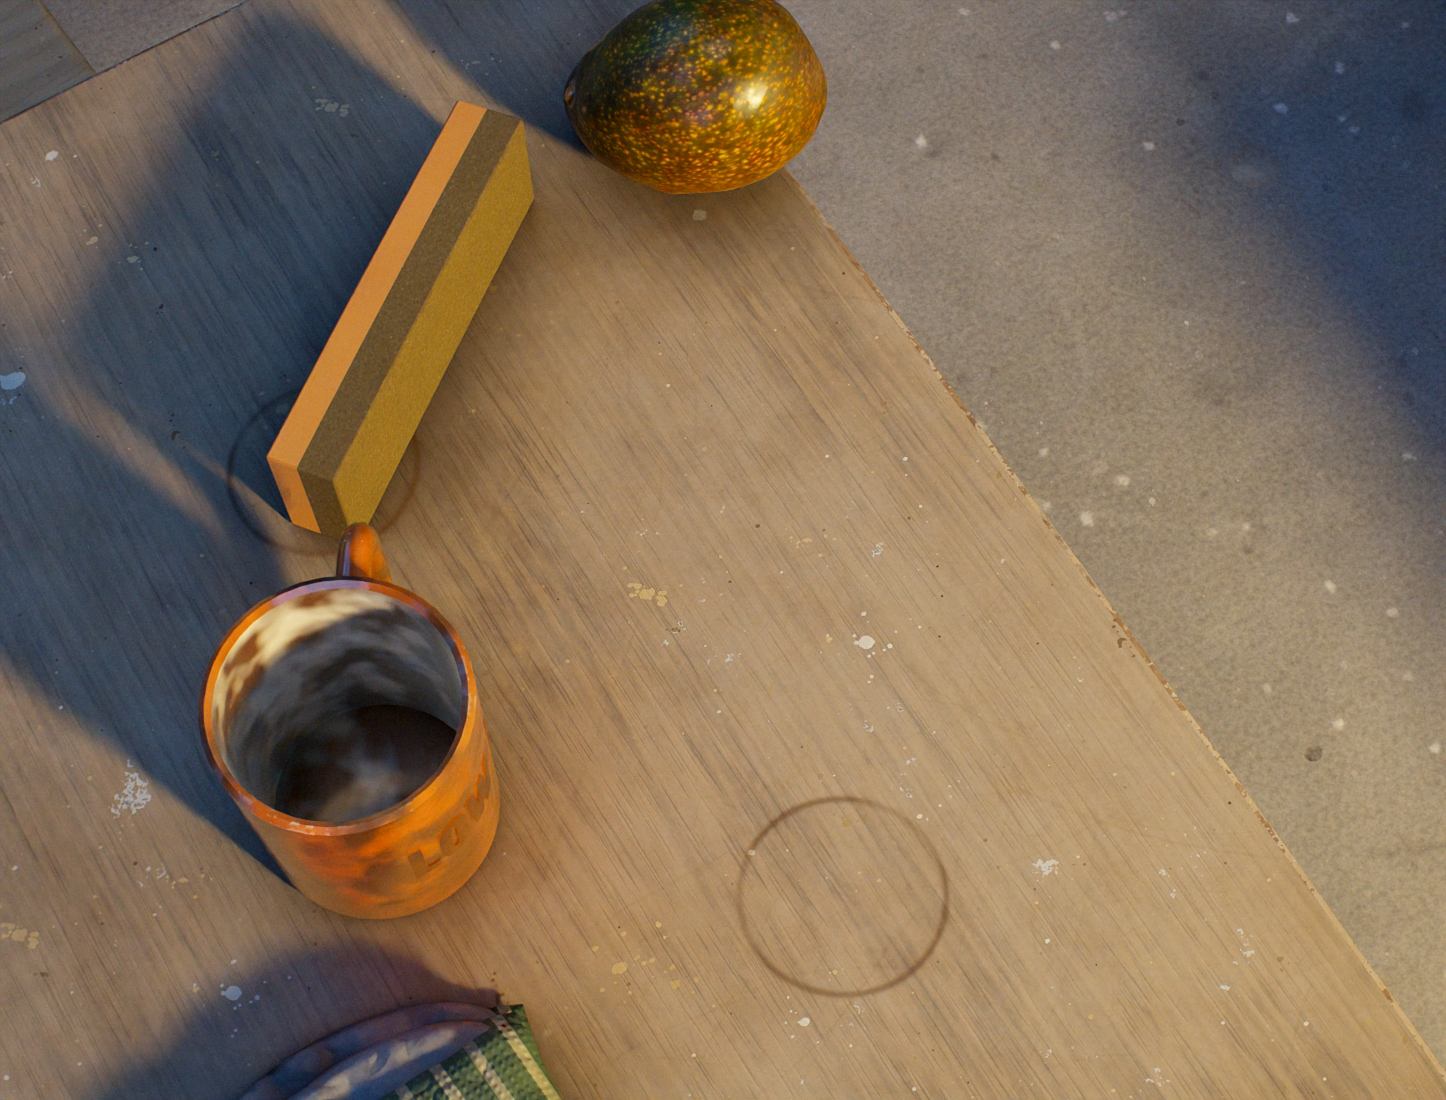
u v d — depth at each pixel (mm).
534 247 861
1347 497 1642
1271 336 1695
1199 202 1742
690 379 838
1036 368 1685
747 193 870
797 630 799
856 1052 740
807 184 1748
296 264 859
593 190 871
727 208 868
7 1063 738
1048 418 1668
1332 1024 742
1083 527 1633
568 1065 739
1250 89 1785
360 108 887
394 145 880
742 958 753
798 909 759
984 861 766
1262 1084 735
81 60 1253
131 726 785
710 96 805
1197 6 1817
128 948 754
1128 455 1656
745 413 833
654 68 809
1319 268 1719
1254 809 773
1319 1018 743
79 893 761
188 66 896
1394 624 1603
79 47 1807
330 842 677
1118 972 750
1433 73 1793
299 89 891
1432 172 1755
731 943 755
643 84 812
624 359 842
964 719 786
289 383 839
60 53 1254
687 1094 735
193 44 901
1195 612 1607
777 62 808
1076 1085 735
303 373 840
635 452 827
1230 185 1749
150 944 754
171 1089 735
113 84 893
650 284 854
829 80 1787
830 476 823
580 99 840
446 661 716
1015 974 750
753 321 848
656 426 831
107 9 1822
